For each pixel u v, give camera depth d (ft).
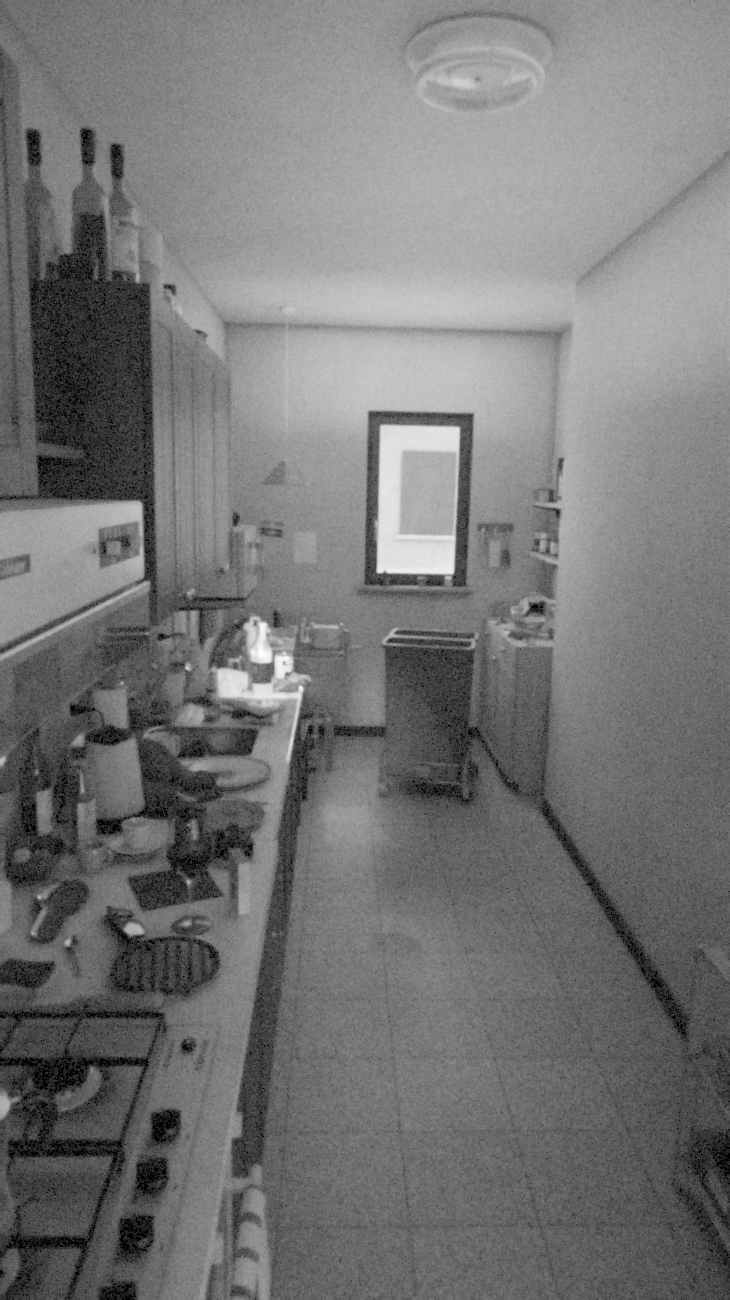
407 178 9.559
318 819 15.058
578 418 13.813
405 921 11.597
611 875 11.825
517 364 18.725
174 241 12.283
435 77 6.898
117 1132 3.663
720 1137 7.017
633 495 11.180
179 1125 3.644
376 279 14.273
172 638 12.870
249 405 18.691
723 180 8.676
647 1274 6.448
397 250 12.488
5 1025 4.346
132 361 6.040
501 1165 7.454
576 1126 7.931
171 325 6.720
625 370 11.570
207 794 7.432
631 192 9.843
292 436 18.840
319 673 16.874
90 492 6.193
